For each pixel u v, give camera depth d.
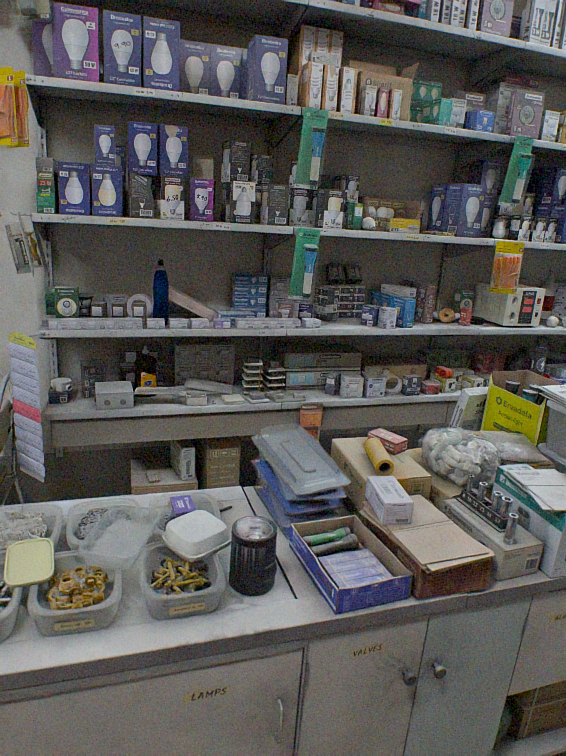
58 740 1.030
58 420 2.154
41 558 1.172
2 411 2.185
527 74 2.676
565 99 2.804
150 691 1.060
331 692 1.214
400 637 1.226
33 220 1.902
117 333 2.106
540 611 1.355
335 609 1.147
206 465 2.486
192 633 1.074
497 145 2.430
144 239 2.393
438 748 1.397
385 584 1.178
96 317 2.156
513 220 2.582
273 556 1.204
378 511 1.348
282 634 1.110
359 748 1.302
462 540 1.266
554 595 1.353
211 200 2.082
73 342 2.432
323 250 2.655
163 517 1.435
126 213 2.339
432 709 1.340
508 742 1.631
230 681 1.113
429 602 1.211
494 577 1.311
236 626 1.101
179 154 2.046
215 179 2.407
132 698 1.052
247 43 2.280
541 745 1.625
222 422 2.369
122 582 1.218
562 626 1.402
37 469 2.076
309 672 1.174
